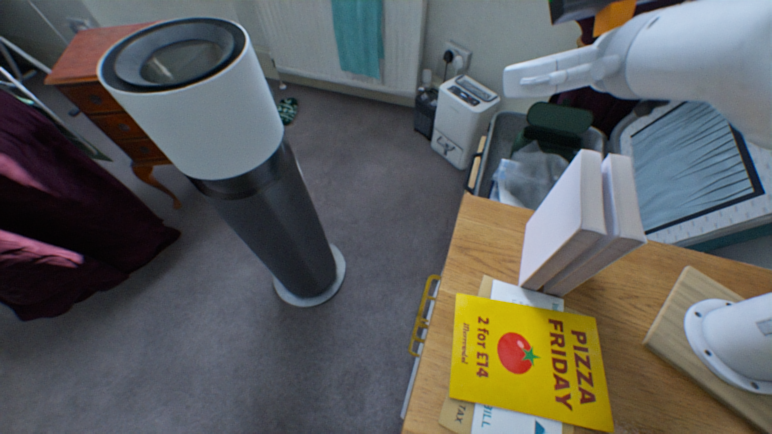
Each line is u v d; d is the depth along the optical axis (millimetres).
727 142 609
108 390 1088
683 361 416
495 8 1220
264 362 1126
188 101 456
